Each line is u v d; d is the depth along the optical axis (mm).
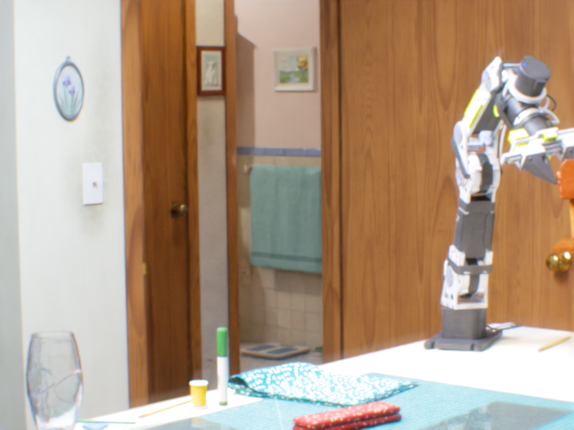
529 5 4053
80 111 3760
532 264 4114
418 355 2798
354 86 4557
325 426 2123
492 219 2842
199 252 6038
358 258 4599
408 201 4432
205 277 6096
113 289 3883
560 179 2441
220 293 6173
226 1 6086
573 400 2350
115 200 3872
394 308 4505
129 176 3887
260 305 7983
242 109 7972
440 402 2347
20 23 3587
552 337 2976
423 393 2422
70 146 3739
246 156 7970
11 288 3663
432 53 4320
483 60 4186
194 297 6028
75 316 3782
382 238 4520
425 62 4342
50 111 3680
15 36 3577
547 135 2534
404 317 4478
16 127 3597
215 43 6070
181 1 5900
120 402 3922
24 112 3614
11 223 3641
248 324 8059
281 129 7780
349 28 4553
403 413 2270
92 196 3801
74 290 3775
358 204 4582
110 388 3891
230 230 6179
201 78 5993
